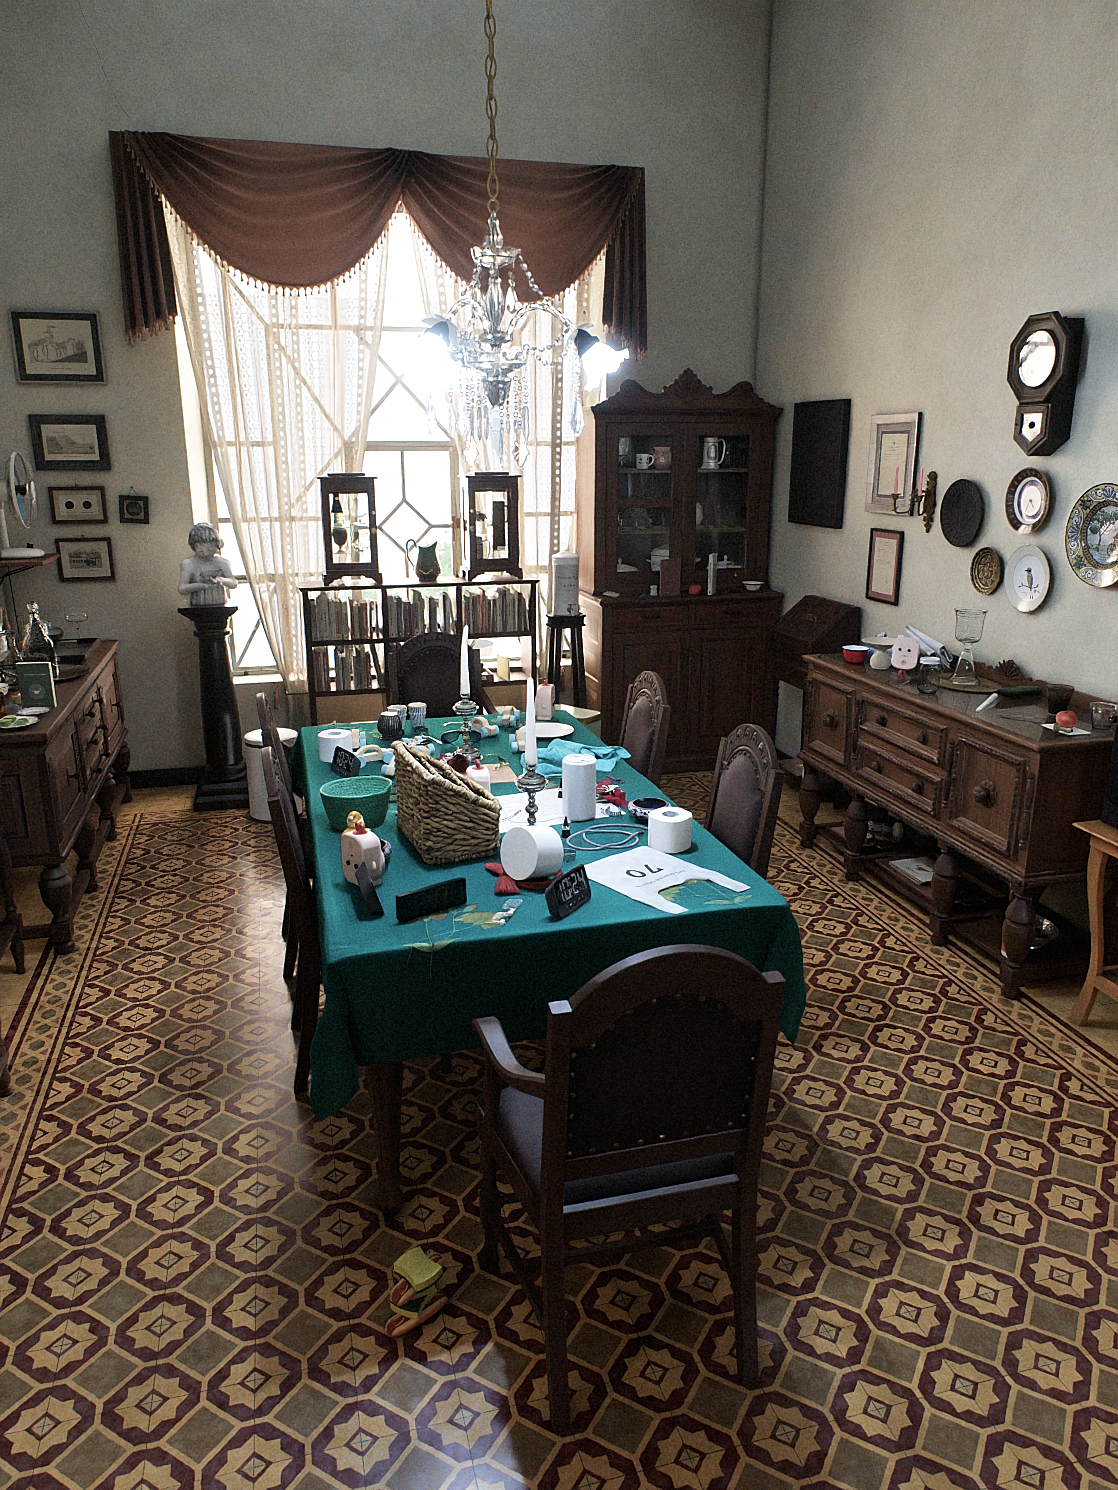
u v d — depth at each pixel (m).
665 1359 2.165
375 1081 2.448
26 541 5.350
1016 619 4.104
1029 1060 3.217
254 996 3.604
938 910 3.928
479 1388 2.100
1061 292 3.746
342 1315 2.277
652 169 5.662
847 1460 1.949
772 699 5.637
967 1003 3.548
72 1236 2.508
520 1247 2.469
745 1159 2.012
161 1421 2.030
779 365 5.817
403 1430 2.010
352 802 2.973
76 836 4.026
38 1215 2.576
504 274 5.416
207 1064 3.207
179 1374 2.133
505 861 2.659
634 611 5.740
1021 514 4.000
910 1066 3.188
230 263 5.069
